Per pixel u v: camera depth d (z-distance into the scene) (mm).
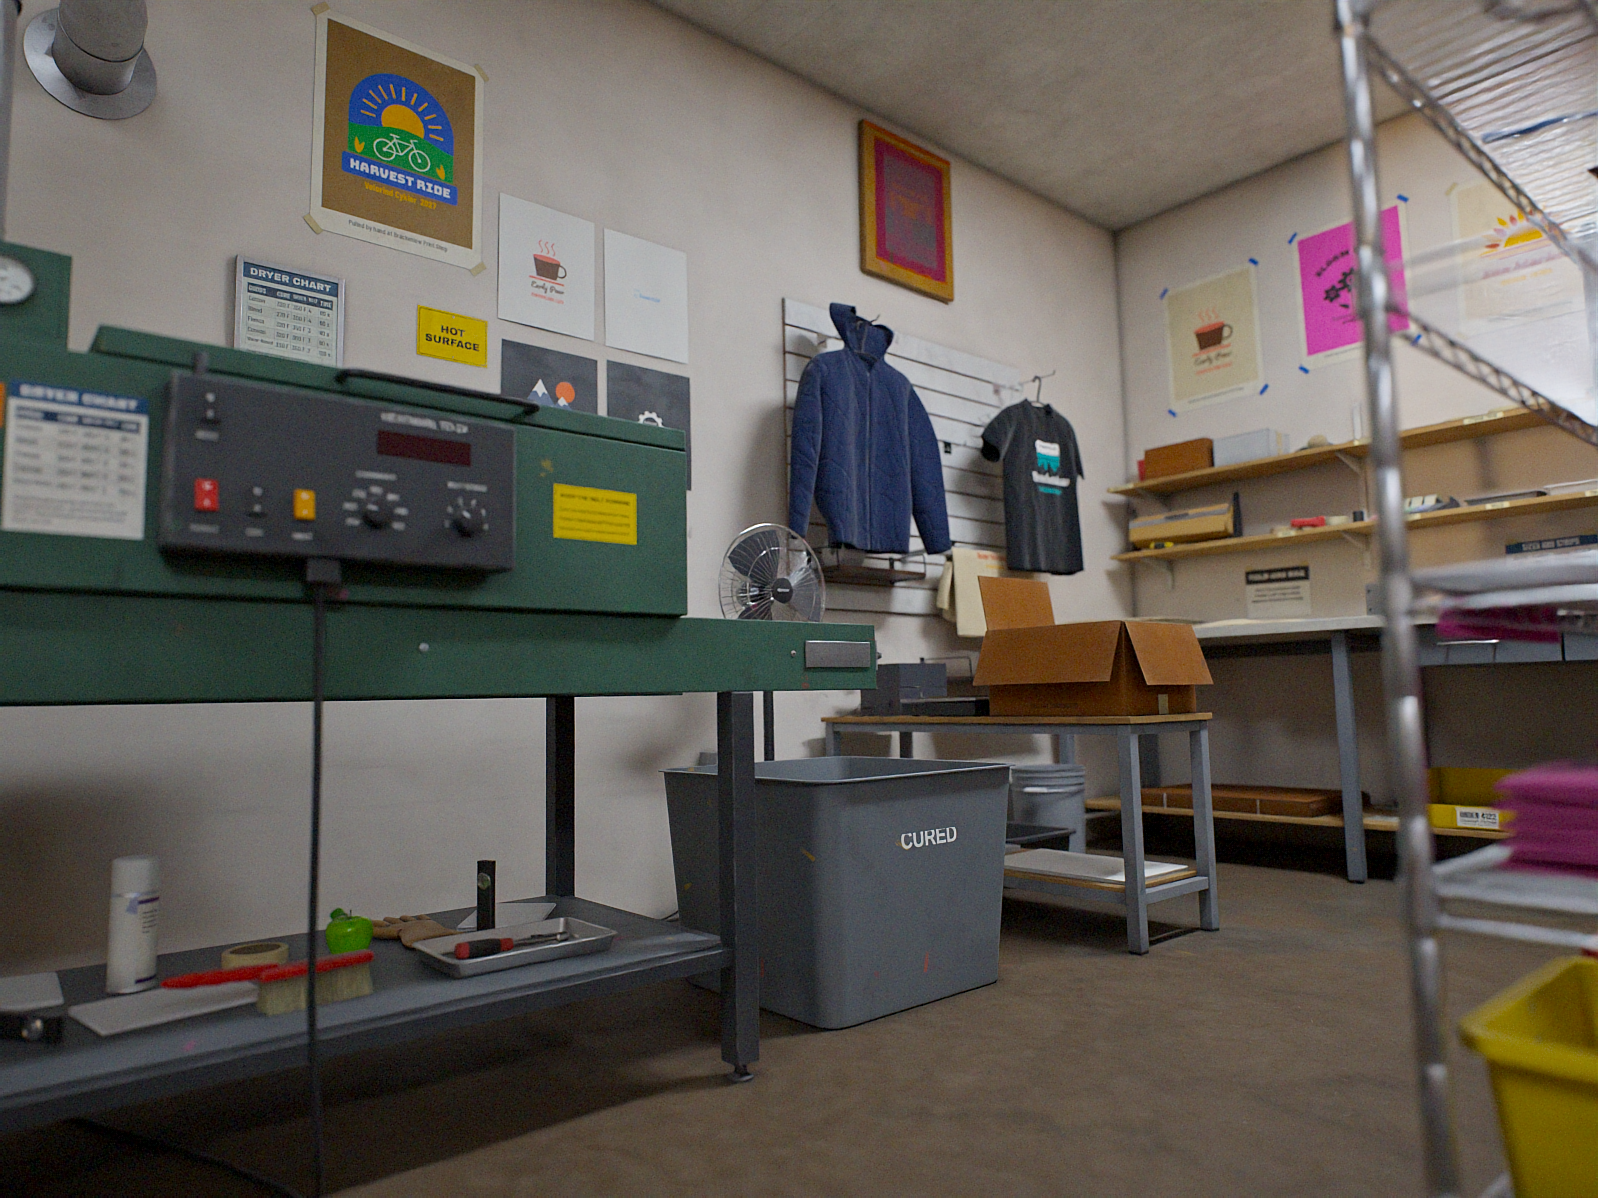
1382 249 907
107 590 1226
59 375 1211
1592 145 3675
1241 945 2662
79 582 1206
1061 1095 1696
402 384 1433
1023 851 3286
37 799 2164
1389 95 4024
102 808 2236
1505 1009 932
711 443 3405
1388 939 2692
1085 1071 1801
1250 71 3848
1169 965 2483
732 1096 1722
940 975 2241
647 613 1713
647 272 3294
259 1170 1483
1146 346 5007
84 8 2052
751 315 3567
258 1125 1644
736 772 1825
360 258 2705
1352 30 926
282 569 1351
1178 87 3941
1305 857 4019
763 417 3562
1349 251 4298
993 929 2360
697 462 3361
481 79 2976
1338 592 4269
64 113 2303
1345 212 4320
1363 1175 1396
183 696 1282
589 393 3116
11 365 1182
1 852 2118
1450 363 1069
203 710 2377
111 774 2252
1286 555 4441
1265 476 4527
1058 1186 1383
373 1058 1947
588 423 1672
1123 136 4280
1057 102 4023
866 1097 1705
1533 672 3737
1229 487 4651
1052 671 2782
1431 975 844
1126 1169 1428
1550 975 1034
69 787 2201
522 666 1579
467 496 1452
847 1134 1562
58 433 1205
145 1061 1263
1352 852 3470
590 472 1664
